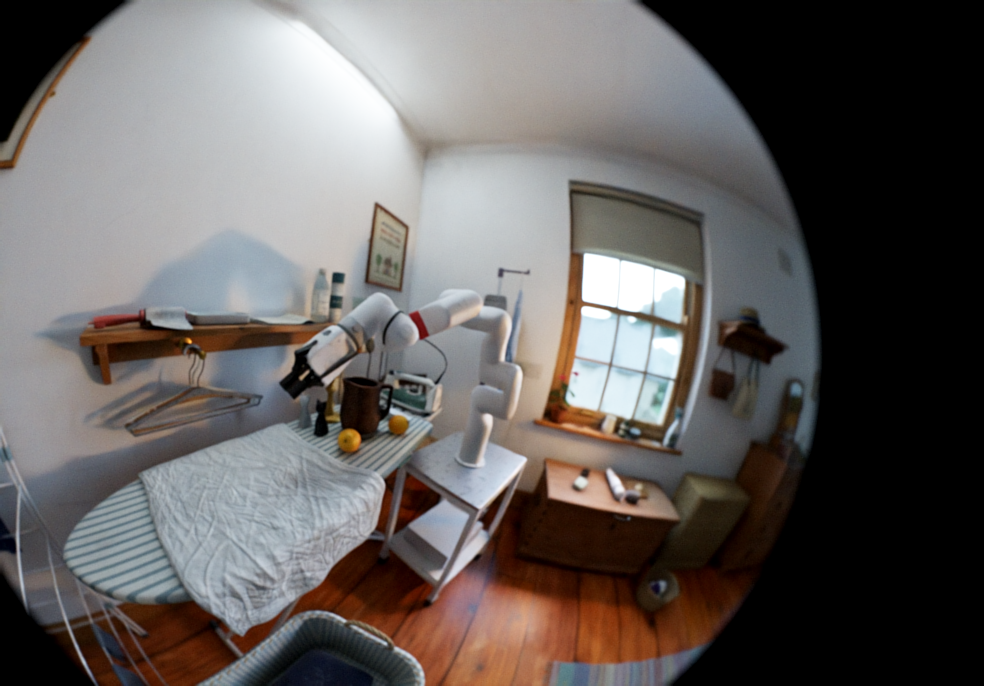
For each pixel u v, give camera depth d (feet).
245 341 2.458
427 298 5.545
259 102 1.666
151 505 0.957
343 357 1.757
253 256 2.363
